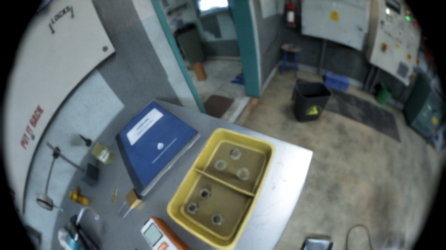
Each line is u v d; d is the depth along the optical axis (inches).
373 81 43.45
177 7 77.99
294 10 48.71
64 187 8.90
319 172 37.54
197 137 12.66
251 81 60.68
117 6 8.89
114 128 16.27
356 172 31.98
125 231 7.76
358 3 18.22
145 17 13.39
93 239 6.75
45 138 6.15
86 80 10.40
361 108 46.51
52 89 5.92
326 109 52.25
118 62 13.54
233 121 60.74
